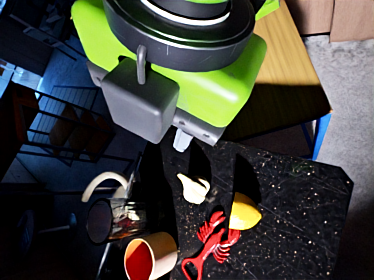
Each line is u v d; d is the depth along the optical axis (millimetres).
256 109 533
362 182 998
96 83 123
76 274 2044
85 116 2301
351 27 1095
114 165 2163
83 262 2035
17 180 2763
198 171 413
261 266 306
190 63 72
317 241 276
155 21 67
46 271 1962
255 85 553
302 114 466
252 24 82
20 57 4082
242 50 85
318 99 455
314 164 302
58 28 3102
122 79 81
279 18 565
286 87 503
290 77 504
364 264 921
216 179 385
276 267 295
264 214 322
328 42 1260
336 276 962
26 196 2494
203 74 81
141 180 499
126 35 69
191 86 86
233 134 552
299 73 494
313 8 1105
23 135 1262
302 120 468
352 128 1077
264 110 520
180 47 66
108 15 71
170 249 370
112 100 86
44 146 1314
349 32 1131
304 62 494
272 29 568
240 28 77
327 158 1105
